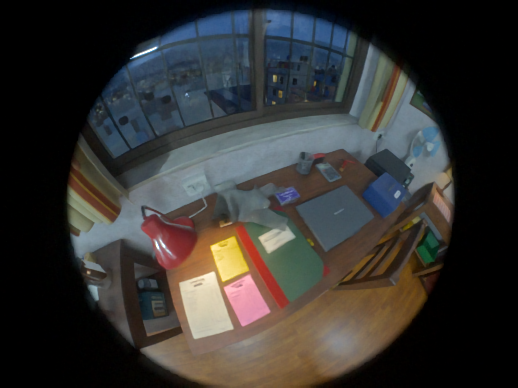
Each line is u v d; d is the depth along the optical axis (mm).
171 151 519
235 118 564
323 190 667
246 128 612
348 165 794
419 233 335
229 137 562
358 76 597
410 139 931
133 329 325
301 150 745
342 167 746
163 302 735
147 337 359
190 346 287
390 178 607
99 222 280
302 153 636
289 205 614
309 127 630
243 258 478
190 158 480
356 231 506
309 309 909
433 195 693
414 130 847
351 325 784
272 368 629
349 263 453
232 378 564
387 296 871
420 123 751
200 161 493
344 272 435
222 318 355
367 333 709
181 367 567
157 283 826
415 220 1074
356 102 747
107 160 377
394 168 740
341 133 789
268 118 631
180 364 584
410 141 940
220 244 508
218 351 707
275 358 683
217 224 559
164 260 223
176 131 482
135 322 363
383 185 573
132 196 441
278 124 640
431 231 939
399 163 784
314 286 415
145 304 596
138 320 388
